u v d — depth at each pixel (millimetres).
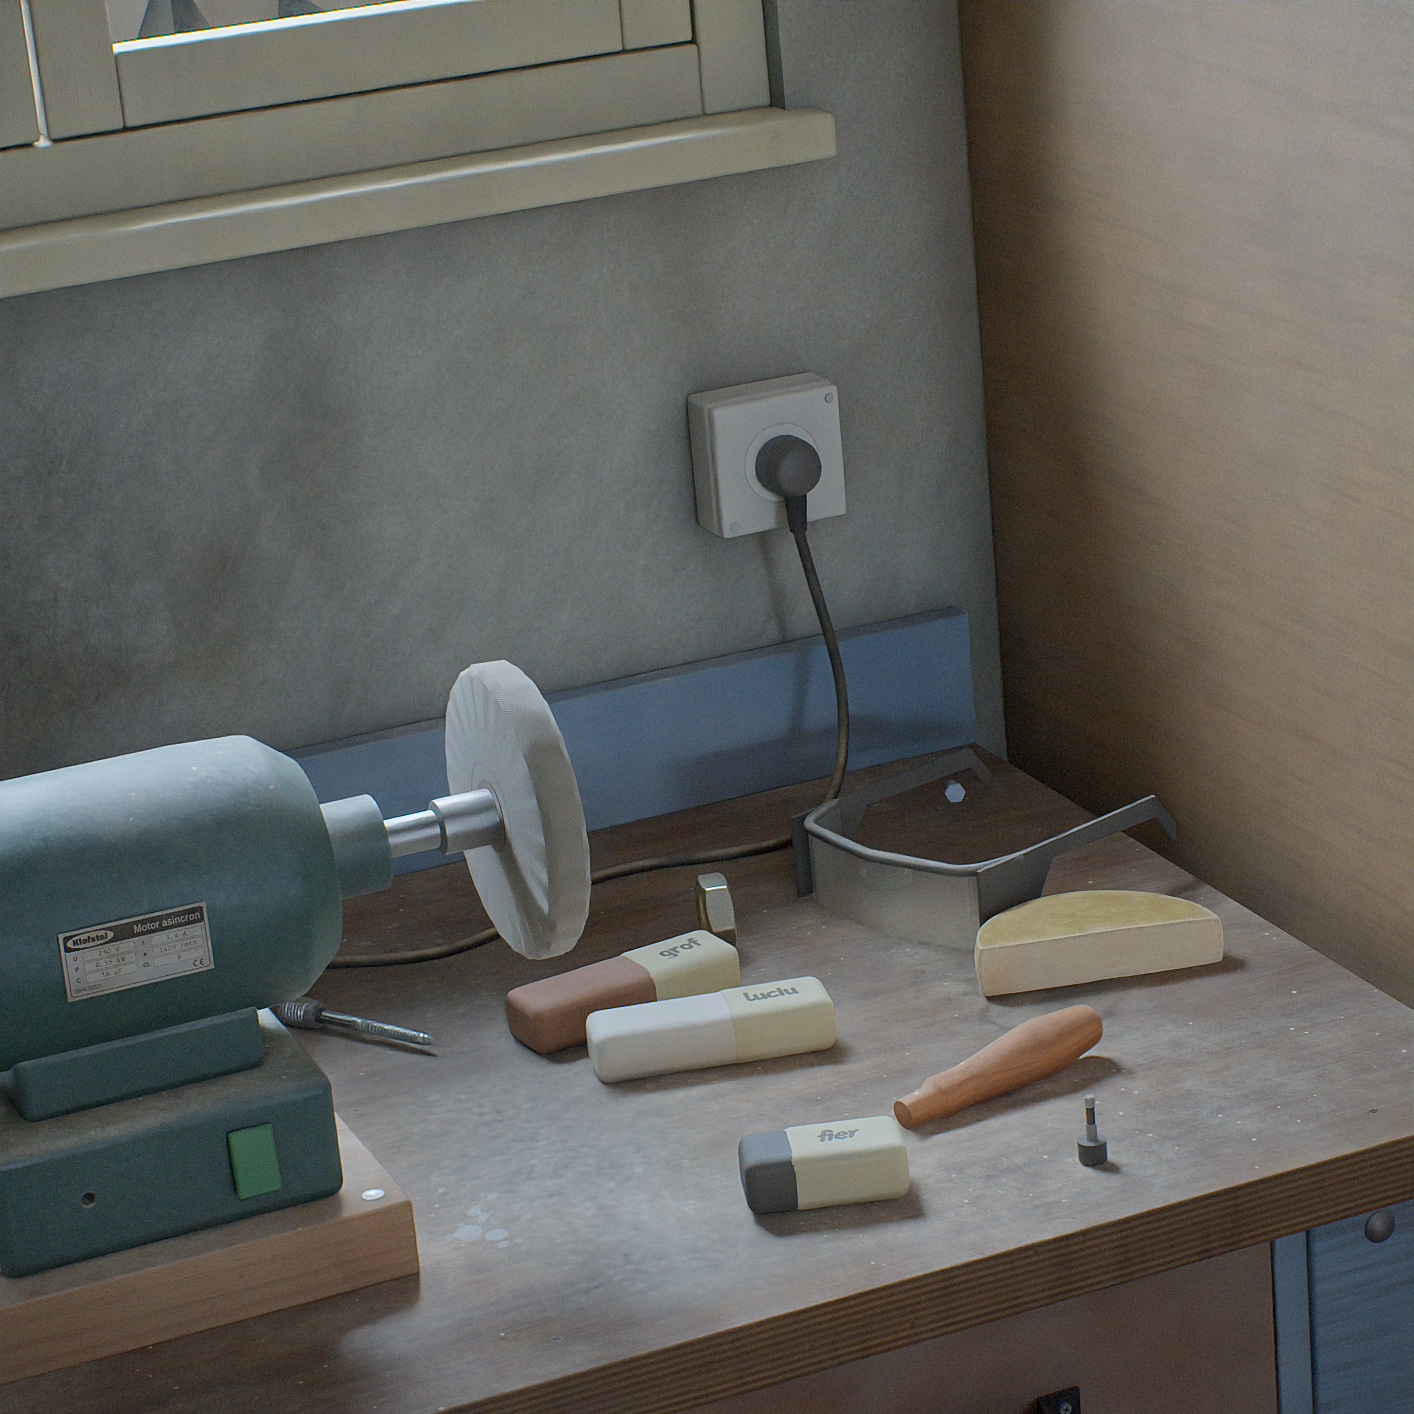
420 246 2296
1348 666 2116
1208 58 2120
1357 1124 1943
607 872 2339
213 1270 1830
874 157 2398
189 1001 1822
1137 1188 1896
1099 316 2302
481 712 1908
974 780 2452
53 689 2280
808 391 2378
